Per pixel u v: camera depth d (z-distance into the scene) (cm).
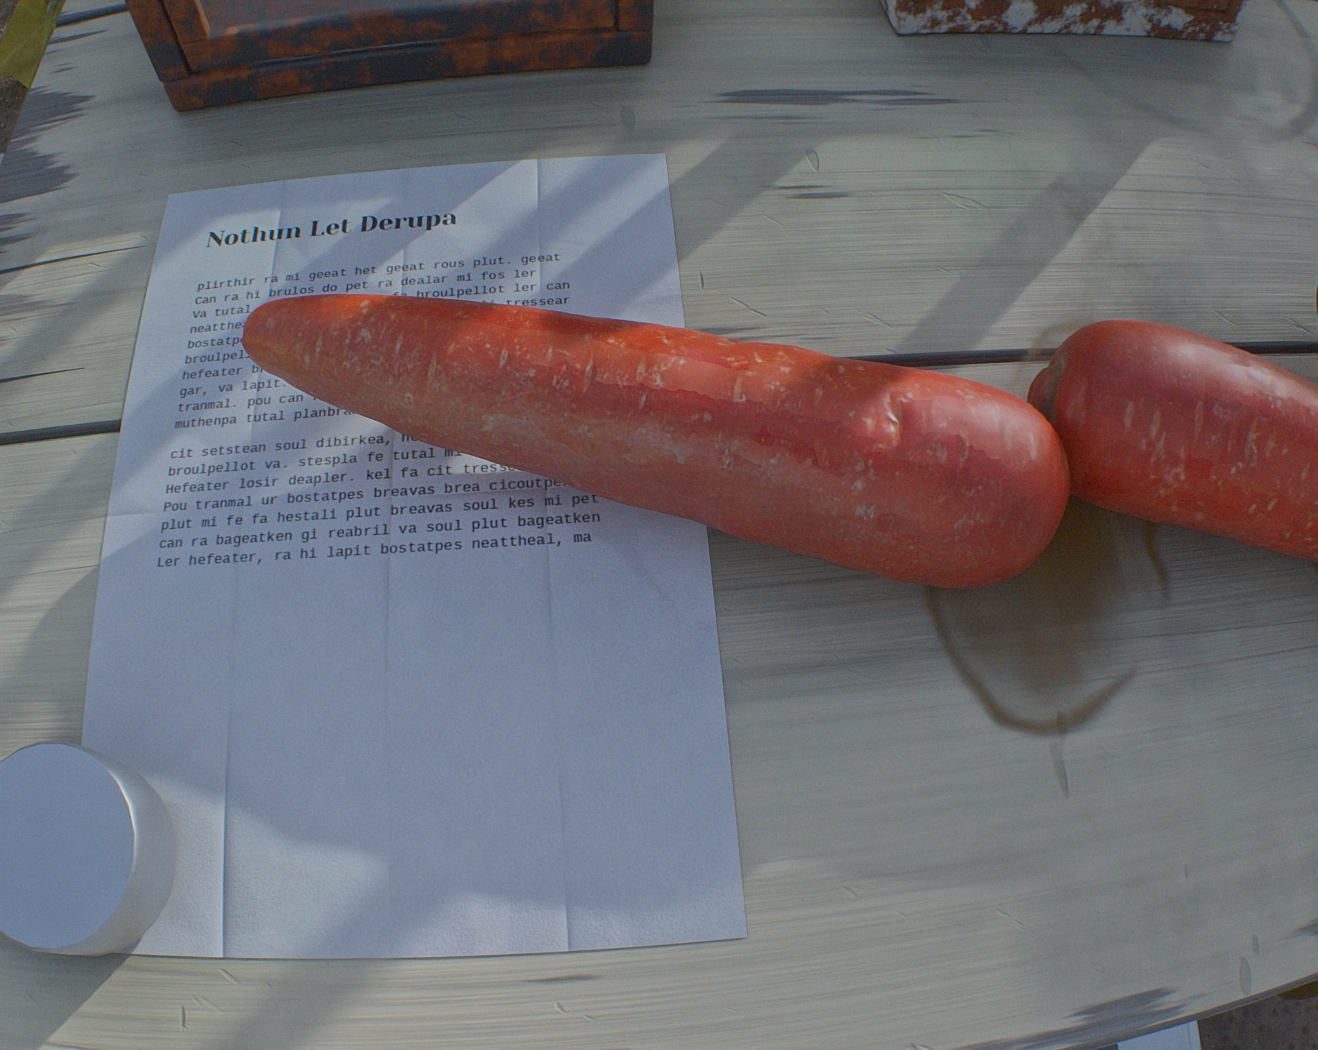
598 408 17.1
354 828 17.6
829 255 23.0
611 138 24.4
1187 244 23.7
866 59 25.8
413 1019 16.3
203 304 22.1
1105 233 23.6
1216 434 17.0
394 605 19.3
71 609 19.1
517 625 19.2
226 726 18.3
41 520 19.9
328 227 23.0
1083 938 17.0
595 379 17.1
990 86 25.6
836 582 19.8
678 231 23.2
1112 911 17.2
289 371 18.2
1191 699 18.9
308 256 22.7
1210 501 17.6
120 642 18.9
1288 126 25.9
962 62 26.0
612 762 18.2
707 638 19.2
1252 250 23.7
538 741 18.4
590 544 19.9
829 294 22.6
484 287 22.4
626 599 19.5
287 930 16.8
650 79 25.3
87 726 18.2
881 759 18.4
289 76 24.2
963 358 22.1
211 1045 15.9
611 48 24.7
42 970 16.2
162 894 16.4
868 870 17.5
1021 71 26.0
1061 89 25.8
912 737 18.5
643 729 18.5
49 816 15.6
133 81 25.3
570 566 19.8
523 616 19.3
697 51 25.8
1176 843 17.7
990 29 26.3
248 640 19.0
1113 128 25.2
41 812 15.6
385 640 19.1
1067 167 24.5
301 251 22.8
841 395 17.0
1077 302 22.7
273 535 19.9
